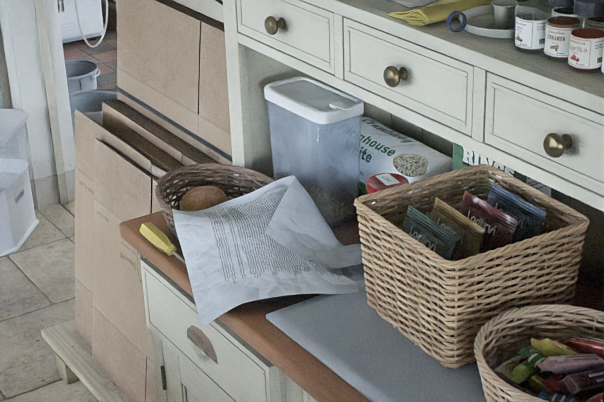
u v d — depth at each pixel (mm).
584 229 1646
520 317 1604
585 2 1408
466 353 1639
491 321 1571
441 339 1621
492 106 1535
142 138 2959
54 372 3333
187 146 2859
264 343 1743
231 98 2147
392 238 1793
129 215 2883
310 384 1649
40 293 3751
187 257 1915
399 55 1681
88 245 3185
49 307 3668
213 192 2093
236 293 1819
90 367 3181
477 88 1552
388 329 1746
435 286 1590
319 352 1694
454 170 1819
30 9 4036
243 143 2156
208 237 1919
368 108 2296
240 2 2028
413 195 1786
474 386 1606
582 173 1428
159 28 2920
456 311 1586
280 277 1843
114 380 3102
